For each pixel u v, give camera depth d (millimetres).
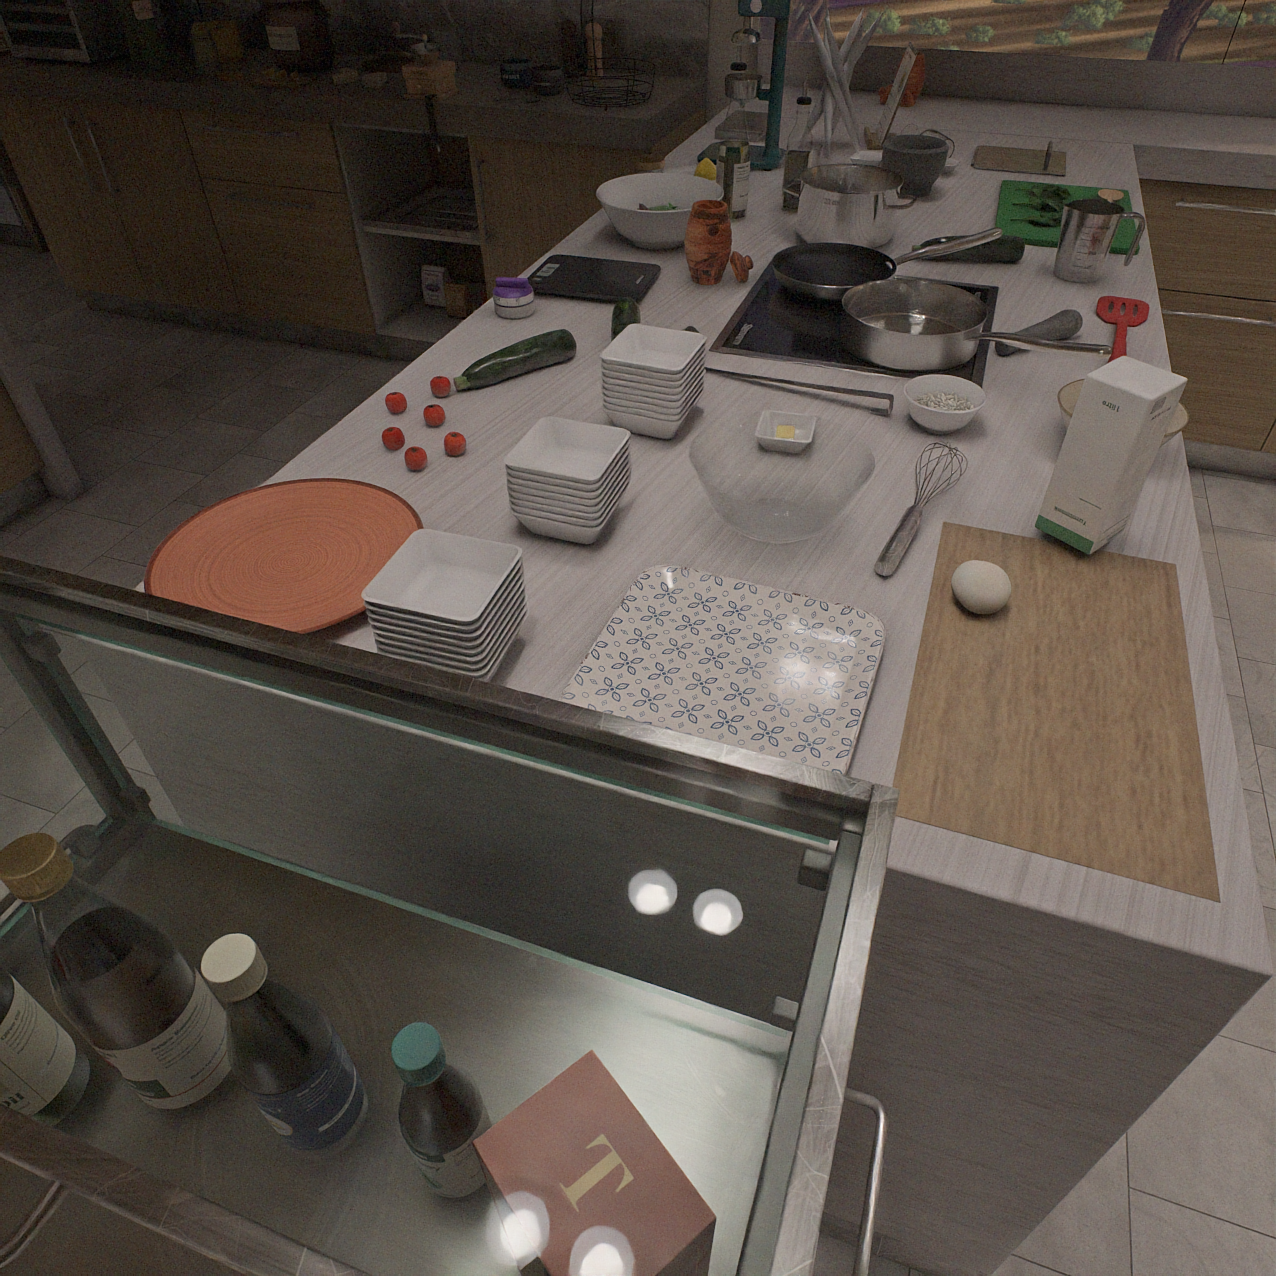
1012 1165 981
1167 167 2353
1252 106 2538
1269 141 2355
